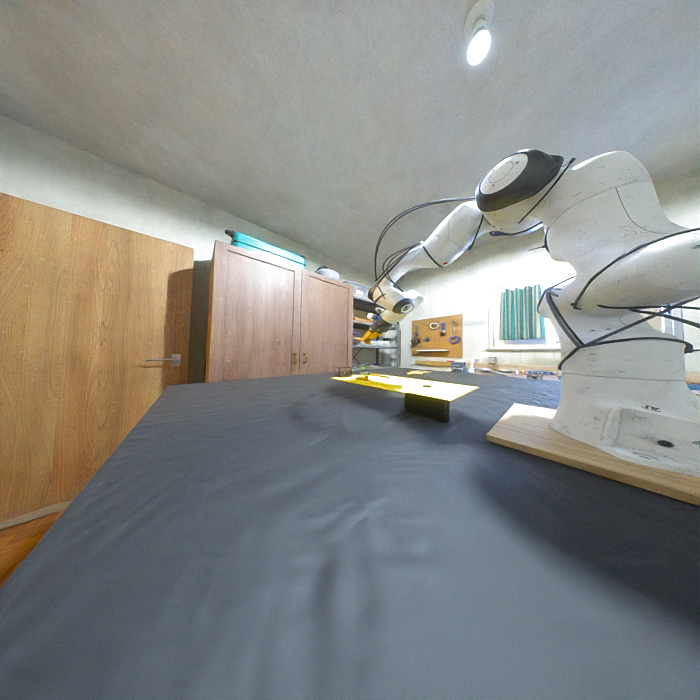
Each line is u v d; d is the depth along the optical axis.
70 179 1.004
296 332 1.302
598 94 0.794
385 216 1.518
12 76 0.757
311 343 1.390
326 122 0.899
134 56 0.702
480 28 0.600
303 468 0.219
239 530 0.143
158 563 0.120
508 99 0.812
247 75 0.748
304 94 0.802
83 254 0.925
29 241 0.830
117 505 0.165
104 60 0.713
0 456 0.779
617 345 0.253
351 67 0.725
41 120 0.901
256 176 1.180
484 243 1.879
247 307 1.103
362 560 0.123
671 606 0.102
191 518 0.153
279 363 1.226
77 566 0.118
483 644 0.088
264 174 1.166
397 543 0.134
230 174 1.168
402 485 0.193
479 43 0.595
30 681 0.077
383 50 0.683
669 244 0.195
